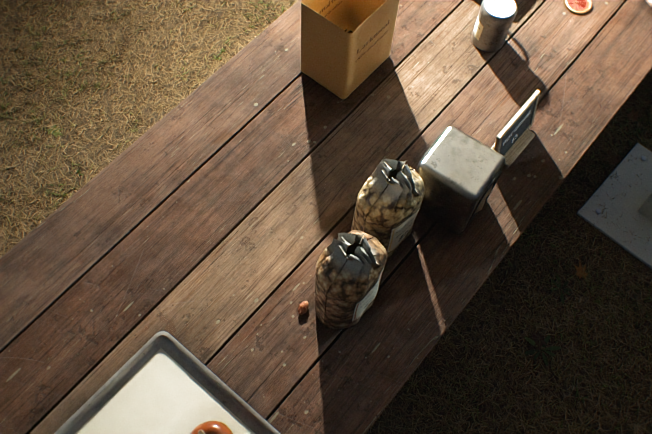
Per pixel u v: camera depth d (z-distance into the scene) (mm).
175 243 1251
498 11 1382
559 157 1361
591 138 1383
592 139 1382
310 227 1274
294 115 1382
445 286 1233
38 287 1204
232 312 1198
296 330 1187
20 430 1100
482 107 1406
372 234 1141
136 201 1285
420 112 1396
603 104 1421
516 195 1320
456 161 1172
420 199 1108
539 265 2248
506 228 1288
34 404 1118
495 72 1447
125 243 1247
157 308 1196
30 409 1114
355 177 1324
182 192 1297
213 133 1356
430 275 1241
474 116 1396
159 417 1111
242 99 1394
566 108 1413
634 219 2332
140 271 1225
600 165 2433
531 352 2123
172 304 1200
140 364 1149
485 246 1270
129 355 1158
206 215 1278
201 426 1054
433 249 1264
